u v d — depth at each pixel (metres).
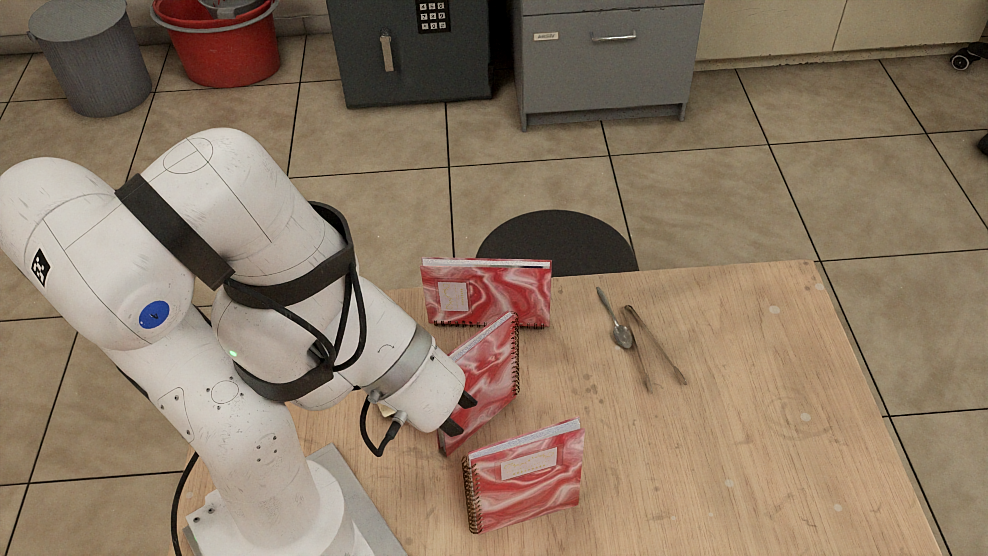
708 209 2.262
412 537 0.912
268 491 0.738
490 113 2.563
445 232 2.235
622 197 2.302
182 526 0.929
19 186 0.565
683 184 2.329
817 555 0.886
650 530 0.910
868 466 0.952
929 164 2.352
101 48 2.455
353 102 2.568
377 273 2.146
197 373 0.702
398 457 0.977
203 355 0.715
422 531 0.917
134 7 2.765
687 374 1.041
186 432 0.695
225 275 0.583
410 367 0.751
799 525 0.908
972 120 2.472
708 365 1.049
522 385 1.038
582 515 0.923
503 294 1.041
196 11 2.708
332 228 0.666
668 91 2.403
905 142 2.417
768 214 2.242
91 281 0.514
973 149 2.388
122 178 2.417
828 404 1.007
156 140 2.526
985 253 2.128
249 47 2.601
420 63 2.485
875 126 2.467
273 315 0.638
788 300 1.114
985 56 2.549
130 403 1.908
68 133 2.561
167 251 0.531
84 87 2.522
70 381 1.953
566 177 2.362
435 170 2.399
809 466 0.954
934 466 1.744
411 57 2.468
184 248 0.535
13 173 0.576
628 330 1.080
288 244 0.597
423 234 2.232
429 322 1.095
